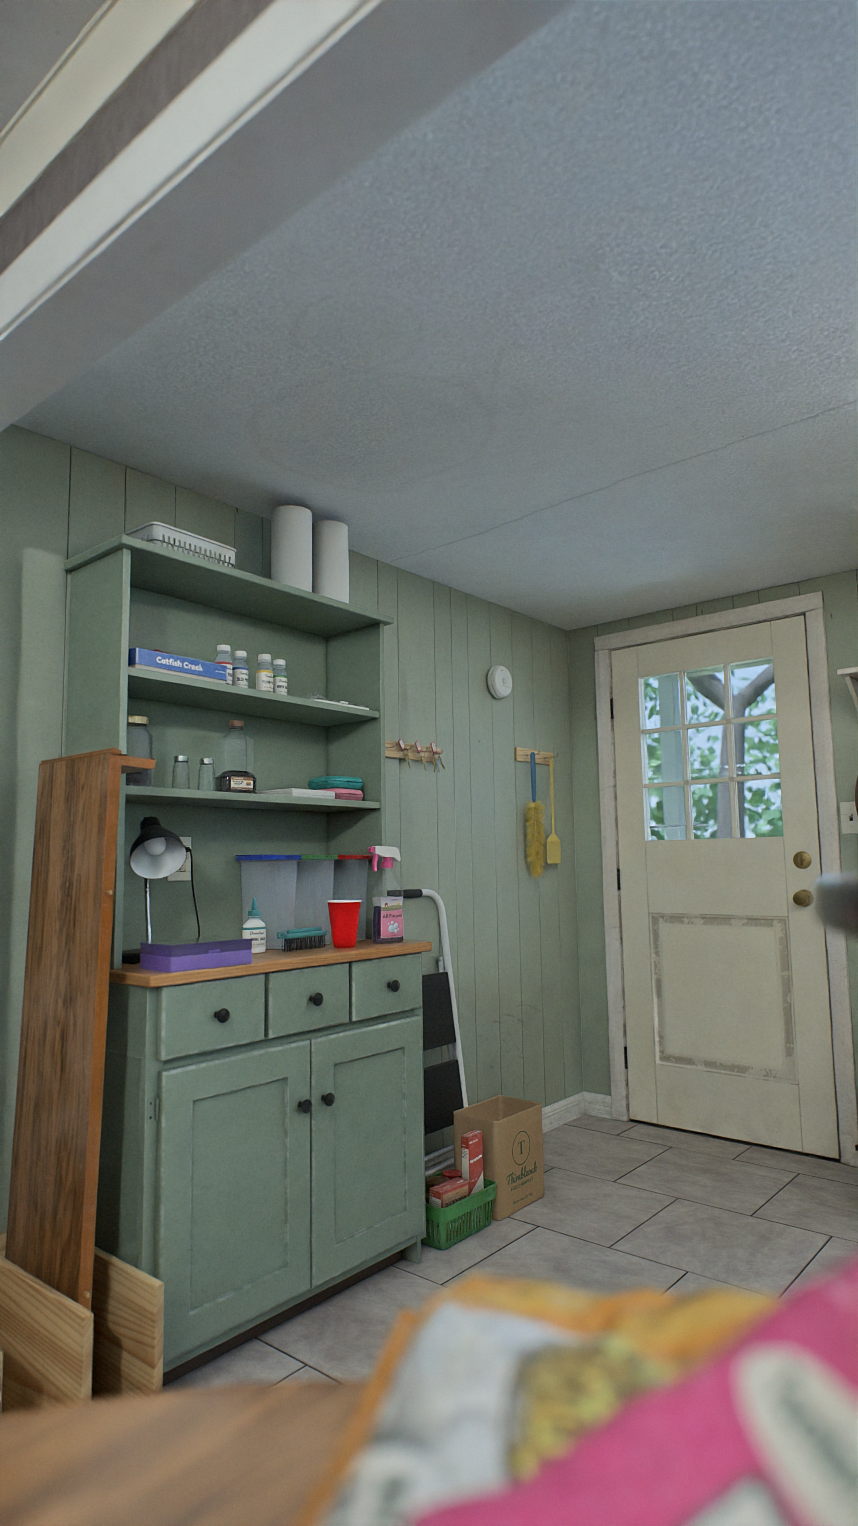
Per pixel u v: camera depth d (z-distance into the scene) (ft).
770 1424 0.886
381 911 7.839
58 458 7.025
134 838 7.179
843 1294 0.985
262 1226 6.342
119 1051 6.004
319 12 2.770
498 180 4.424
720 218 4.709
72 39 3.638
